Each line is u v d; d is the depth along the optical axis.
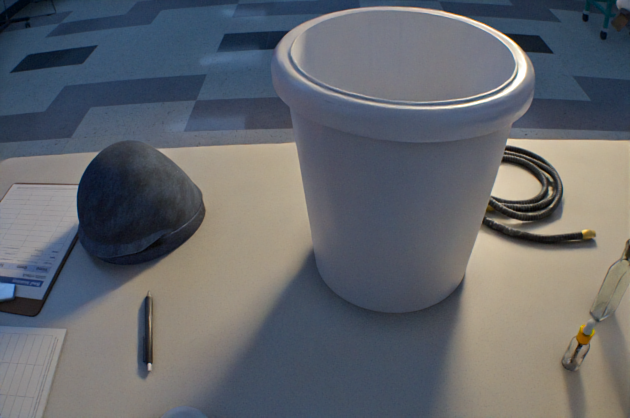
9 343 0.683
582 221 0.844
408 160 0.540
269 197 0.925
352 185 0.587
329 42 0.701
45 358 0.666
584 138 2.381
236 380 0.650
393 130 0.500
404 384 0.635
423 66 0.741
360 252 0.656
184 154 1.037
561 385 0.611
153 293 0.765
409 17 0.708
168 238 0.815
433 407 0.607
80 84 3.028
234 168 0.994
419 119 0.493
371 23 0.715
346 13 0.702
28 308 0.737
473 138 0.533
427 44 0.722
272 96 2.750
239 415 0.611
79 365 0.664
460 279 0.746
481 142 0.544
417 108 0.497
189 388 0.640
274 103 2.692
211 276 0.788
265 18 3.651
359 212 0.610
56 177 1.001
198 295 0.760
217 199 0.926
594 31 3.490
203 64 3.103
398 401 0.617
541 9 3.806
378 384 0.638
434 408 0.606
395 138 0.505
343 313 0.727
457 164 0.551
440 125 0.494
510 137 2.394
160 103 2.760
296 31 0.654
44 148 2.493
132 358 0.675
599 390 0.597
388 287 0.685
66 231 0.868
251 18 3.666
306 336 0.700
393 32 0.724
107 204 0.754
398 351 0.674
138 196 0.766
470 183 0.582
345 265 0.691
